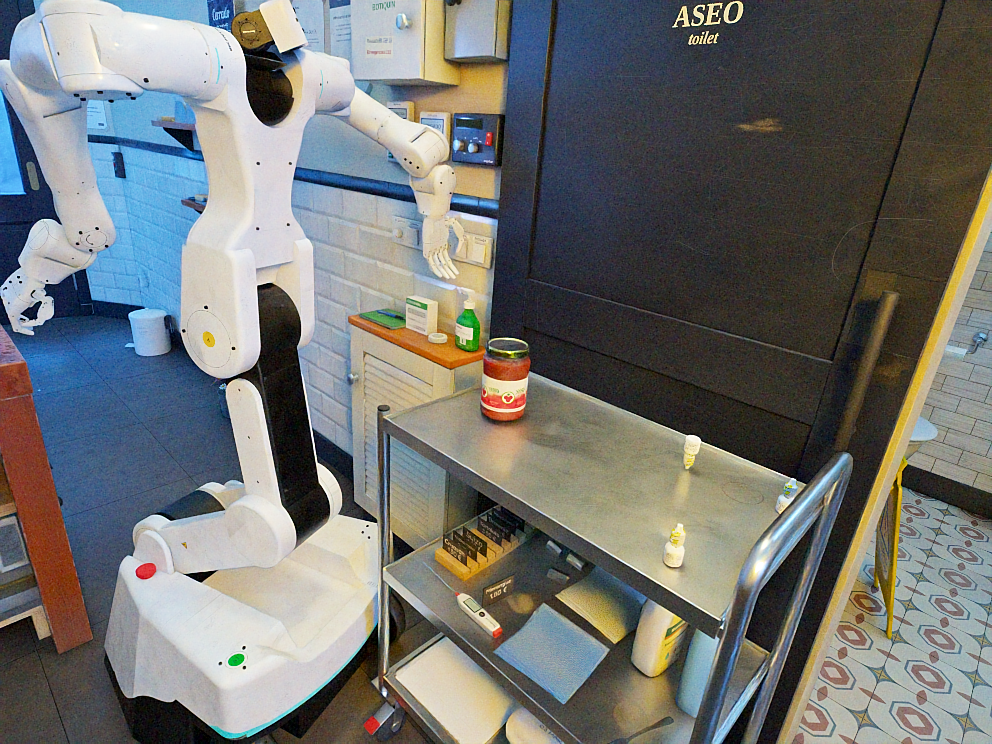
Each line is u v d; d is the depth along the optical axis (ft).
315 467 4.081
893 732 4.859
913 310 2.833
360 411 6.207
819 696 5.137
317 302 7.381
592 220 4.043
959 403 7.985
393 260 6.050
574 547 2.572
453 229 4.889
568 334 4.379
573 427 3.568
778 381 3.364
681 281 3.681
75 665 4.892
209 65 2.673
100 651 5.036
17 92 2.880
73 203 3.511
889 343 2.935
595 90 3.805
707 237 3.501
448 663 4.400
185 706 3.798
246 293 3.253
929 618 6.140
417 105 5.260
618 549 2.506
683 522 2.726
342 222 6.558
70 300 12.893
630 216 3.831
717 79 3.261
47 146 3.158
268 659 3.657
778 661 3.345
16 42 2.595
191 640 3.743
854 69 2.811
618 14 3.581
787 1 2.943
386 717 4.332
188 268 3.286
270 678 3.657
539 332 4.622
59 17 2.301
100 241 3.775
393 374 5.625
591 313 4.187
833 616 3.668
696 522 2.733
